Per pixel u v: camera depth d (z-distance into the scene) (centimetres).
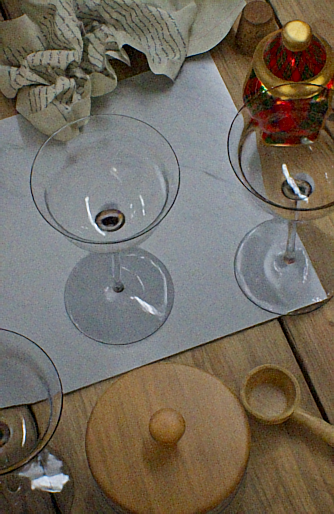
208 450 94.0
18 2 122.6
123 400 95.7
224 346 108.1
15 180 114.6
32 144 116.1
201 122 116.7
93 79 114.5
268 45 107.7
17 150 115.8
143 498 92.7
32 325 109.0
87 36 117.2
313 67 106.7
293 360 107.5
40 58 114.6
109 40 116.0
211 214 112.9
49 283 110.5
